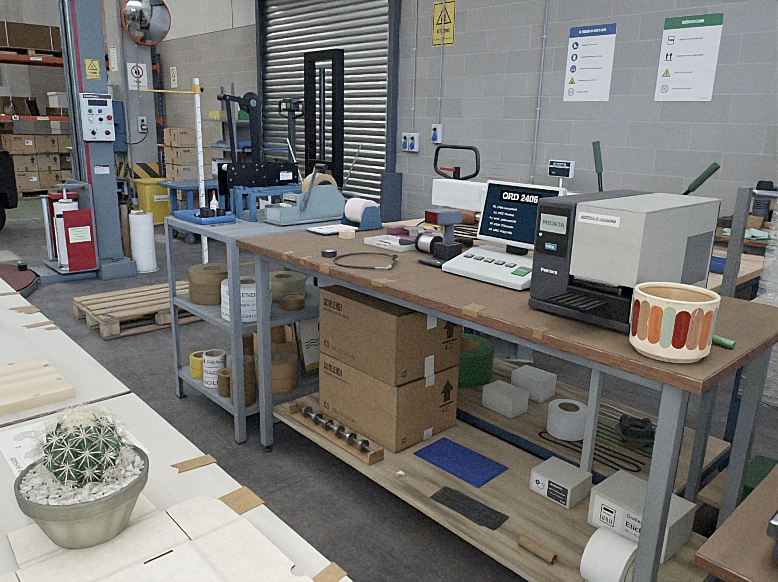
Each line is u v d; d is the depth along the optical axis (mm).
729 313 1561
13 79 11920
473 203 2316
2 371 1104
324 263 1985
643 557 1344
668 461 1266
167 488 801
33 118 9704
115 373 3322
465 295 1663
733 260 1733
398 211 6945
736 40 4249
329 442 2313
